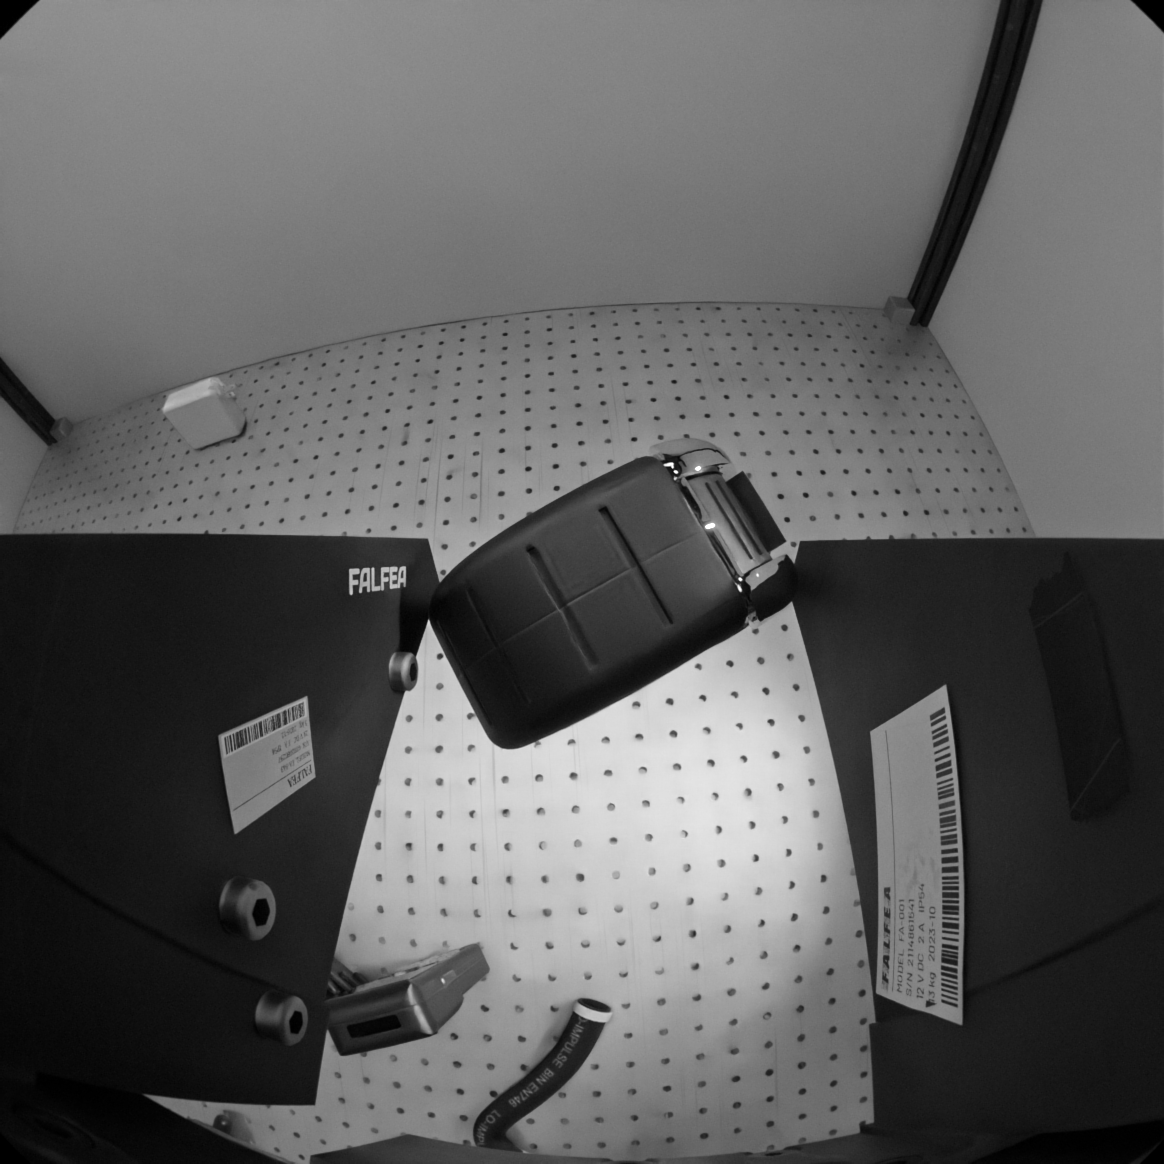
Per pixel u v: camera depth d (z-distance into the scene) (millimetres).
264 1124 273
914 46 302
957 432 536
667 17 316
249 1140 262
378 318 614
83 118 265
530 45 340
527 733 80
